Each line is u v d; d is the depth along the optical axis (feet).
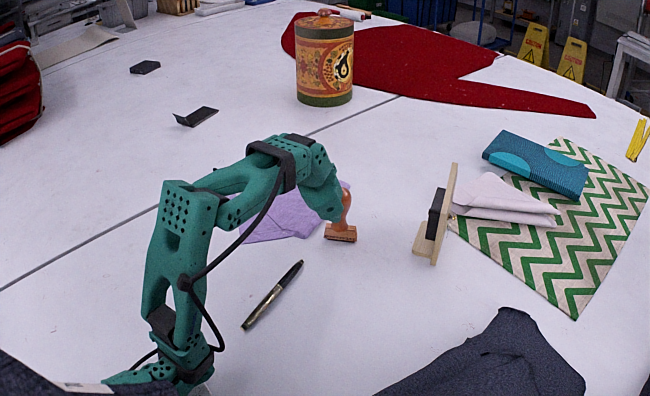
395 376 1.443
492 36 13.091
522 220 2.071
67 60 4.833
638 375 1.283
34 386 0.194
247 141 2.803
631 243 1.967
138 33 5.560
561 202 2.266
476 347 1.357
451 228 2.095
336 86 3.131
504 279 1.820
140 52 4.686
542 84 3.890
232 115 3.124
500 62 4.351
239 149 2.720
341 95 3.203
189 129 2.957
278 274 1.862
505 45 13.397
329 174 1.643
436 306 1.712
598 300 1.664
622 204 2.246
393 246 2.012
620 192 2.352
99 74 4.141
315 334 1.604
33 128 3.124
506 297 1.732
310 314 1.685
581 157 2.699
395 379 1.432
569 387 1.194
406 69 3.875
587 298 1.666
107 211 2.188
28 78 2.800
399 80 3.633
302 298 1.753
